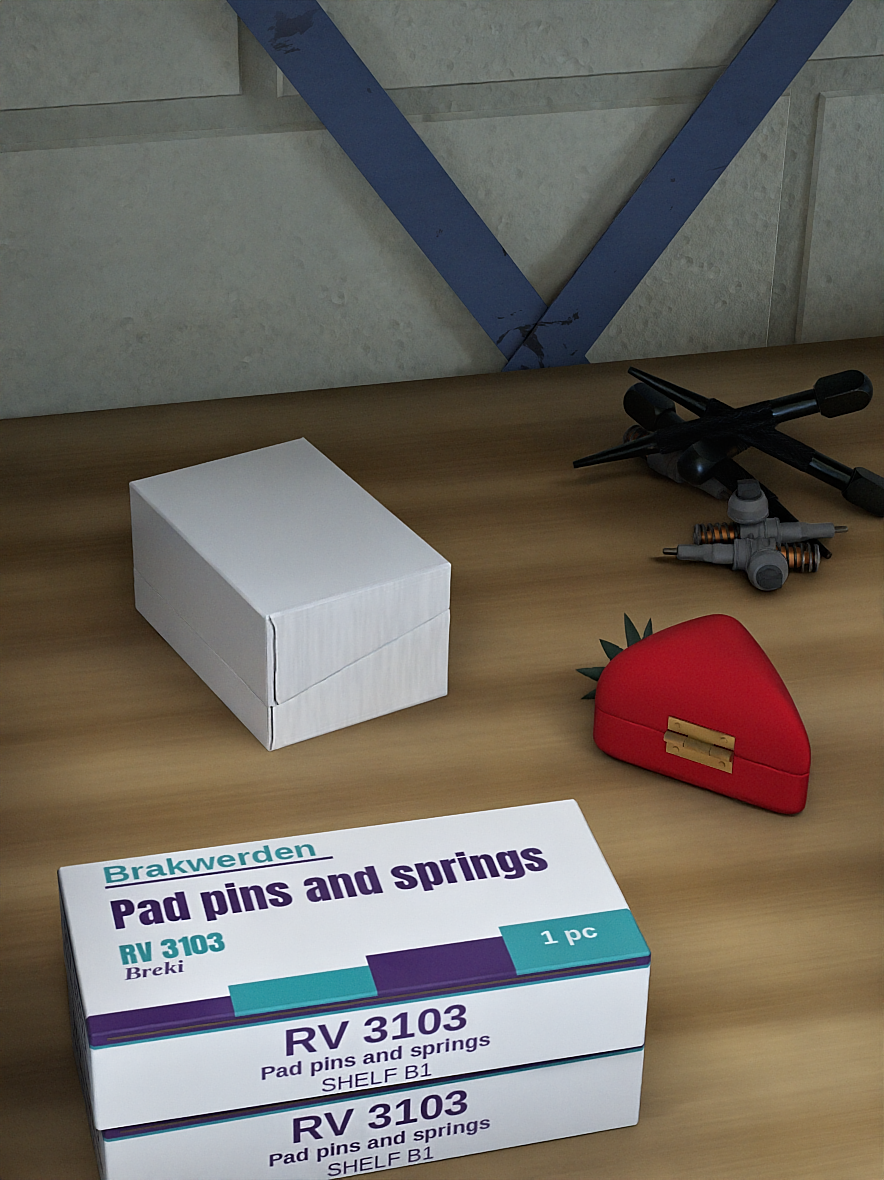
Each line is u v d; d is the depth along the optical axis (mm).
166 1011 533
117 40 843
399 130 877
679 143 904
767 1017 619
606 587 795
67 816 685
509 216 912
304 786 699
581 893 570
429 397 907
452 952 551
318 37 852
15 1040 607
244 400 903
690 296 948
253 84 866
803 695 743
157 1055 533
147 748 714
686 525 830
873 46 914
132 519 760
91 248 879
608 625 775
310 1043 542
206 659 737
